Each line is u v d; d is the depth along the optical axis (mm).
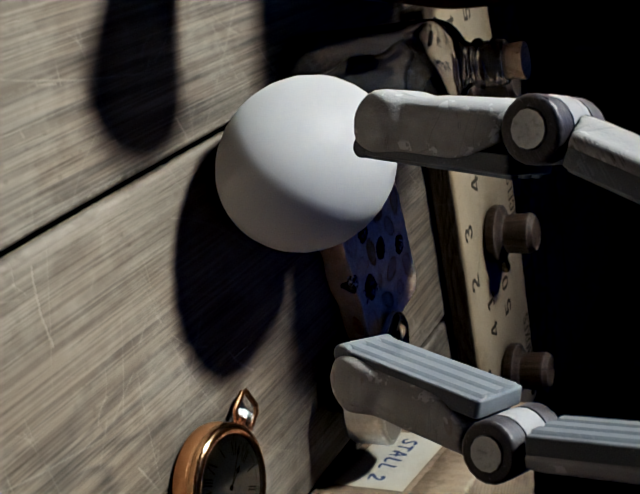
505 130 157
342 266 424
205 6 350
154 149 324
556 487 3816
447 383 173
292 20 407
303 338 414
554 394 3841
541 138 152
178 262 336
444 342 564
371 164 329
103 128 301
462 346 570
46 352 277
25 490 267
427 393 174
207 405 350
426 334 538
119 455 305
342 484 421
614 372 3938
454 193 535
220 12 359
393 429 419
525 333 657
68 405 285
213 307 354
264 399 385
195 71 345
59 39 282
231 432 343
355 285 427
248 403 375
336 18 444
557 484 3808
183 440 337
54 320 280
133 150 314
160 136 327
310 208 320
